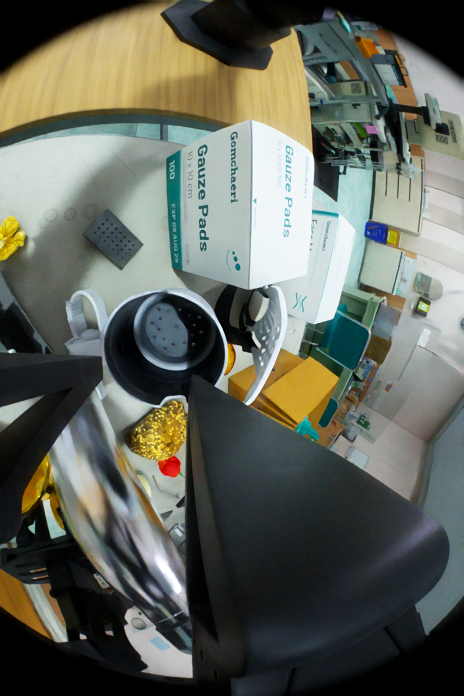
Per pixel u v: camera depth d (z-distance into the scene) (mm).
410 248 2532
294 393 327
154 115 119
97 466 105
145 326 216
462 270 1845
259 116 173
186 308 214
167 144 132
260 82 127
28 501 103
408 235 2462
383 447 3098
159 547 77
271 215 123
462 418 1816
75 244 133
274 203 119
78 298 149
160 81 79
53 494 142
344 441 3322
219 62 80
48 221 106
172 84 89
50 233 112
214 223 138
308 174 126
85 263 148
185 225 164
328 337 1731
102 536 67
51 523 933
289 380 349
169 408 282
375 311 1643
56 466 96
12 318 111
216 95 123
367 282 3131
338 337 1579
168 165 144
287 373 362
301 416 292
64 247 127
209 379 175
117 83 58
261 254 134
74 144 80
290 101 173
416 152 1460
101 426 144
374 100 279
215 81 105
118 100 76
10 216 74
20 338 122
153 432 260
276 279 158
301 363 390
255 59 83
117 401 234
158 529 90
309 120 220
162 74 72
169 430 276
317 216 268
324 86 327
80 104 57
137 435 255
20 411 143
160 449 270
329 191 1564
